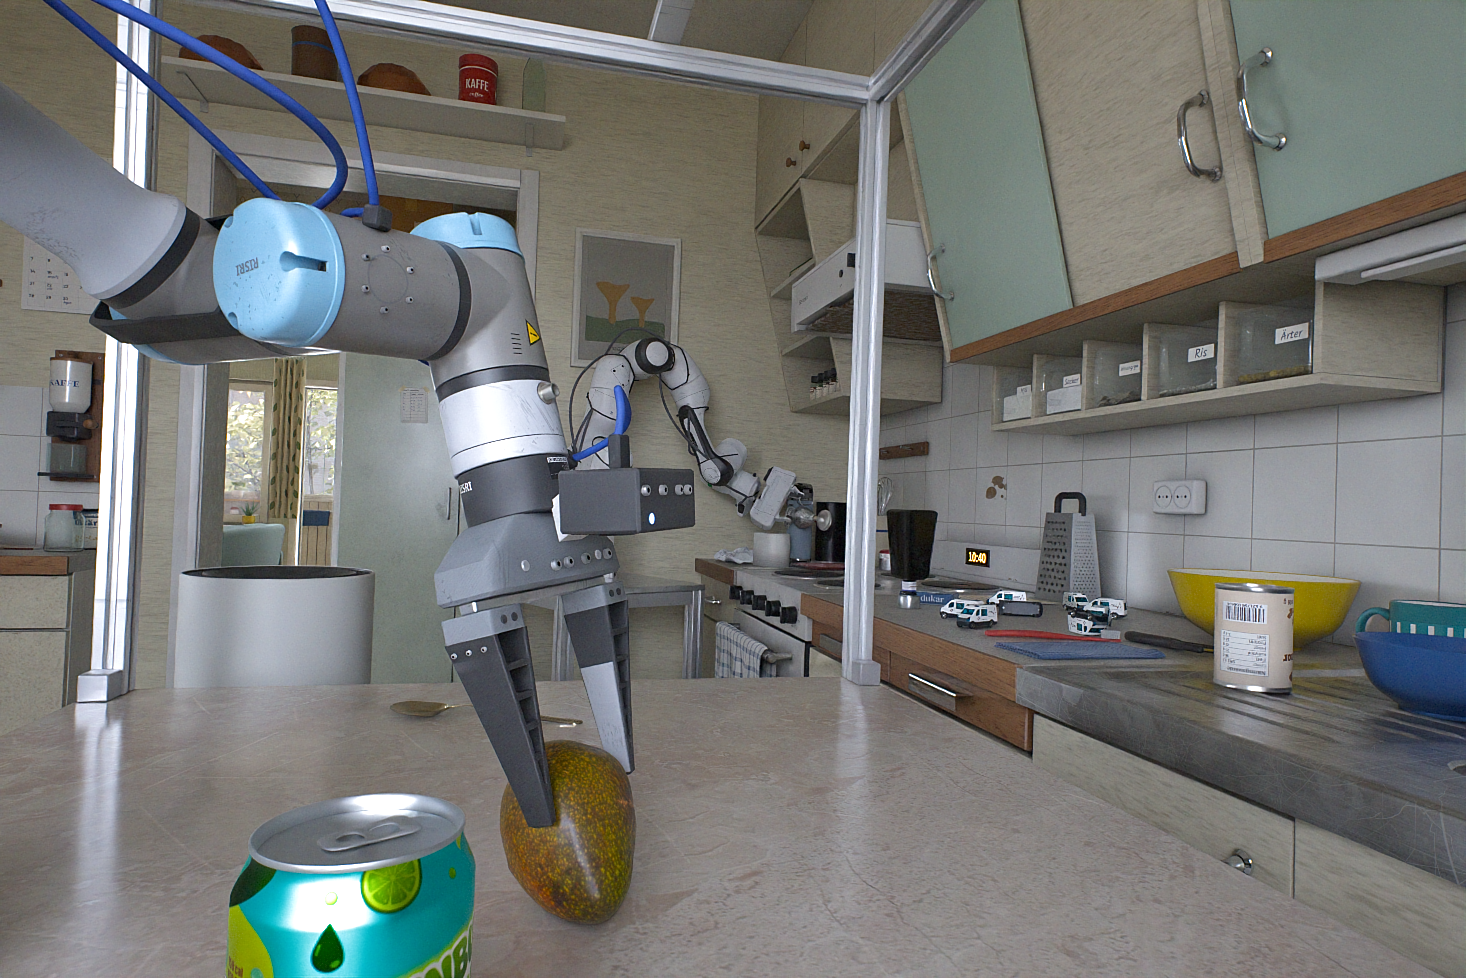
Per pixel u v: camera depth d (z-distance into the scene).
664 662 2.829
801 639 1.881
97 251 0.407
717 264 2.881
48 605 2.098
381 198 3.783
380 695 0.929
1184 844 0.582
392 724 0.813
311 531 9.690
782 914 0.460
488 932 0.431
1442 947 0.573
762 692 1.006
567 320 2.760
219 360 0.464
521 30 1.005
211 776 0.652
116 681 0.885
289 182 2.737
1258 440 1.453
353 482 3.670
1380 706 0.889
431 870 0.249
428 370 3.746
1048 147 1.452
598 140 2.787
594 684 0.510
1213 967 0.424
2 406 2.388
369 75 2.438
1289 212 1.046
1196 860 0.556
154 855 0.511
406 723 0.818
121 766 0.670
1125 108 1.275
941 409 2.540
